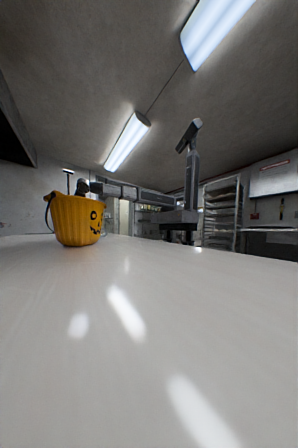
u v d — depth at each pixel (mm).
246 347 61
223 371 51
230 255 284
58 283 127
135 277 147
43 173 1735
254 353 58
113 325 74
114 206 3806
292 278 152
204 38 596
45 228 1797
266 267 196
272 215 1705
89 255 258
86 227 355
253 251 1897
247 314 86
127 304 95
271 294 113
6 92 834
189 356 57
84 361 53
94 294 108
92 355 56
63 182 1911
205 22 546
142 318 80
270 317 83
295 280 146
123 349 59
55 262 202
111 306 92
